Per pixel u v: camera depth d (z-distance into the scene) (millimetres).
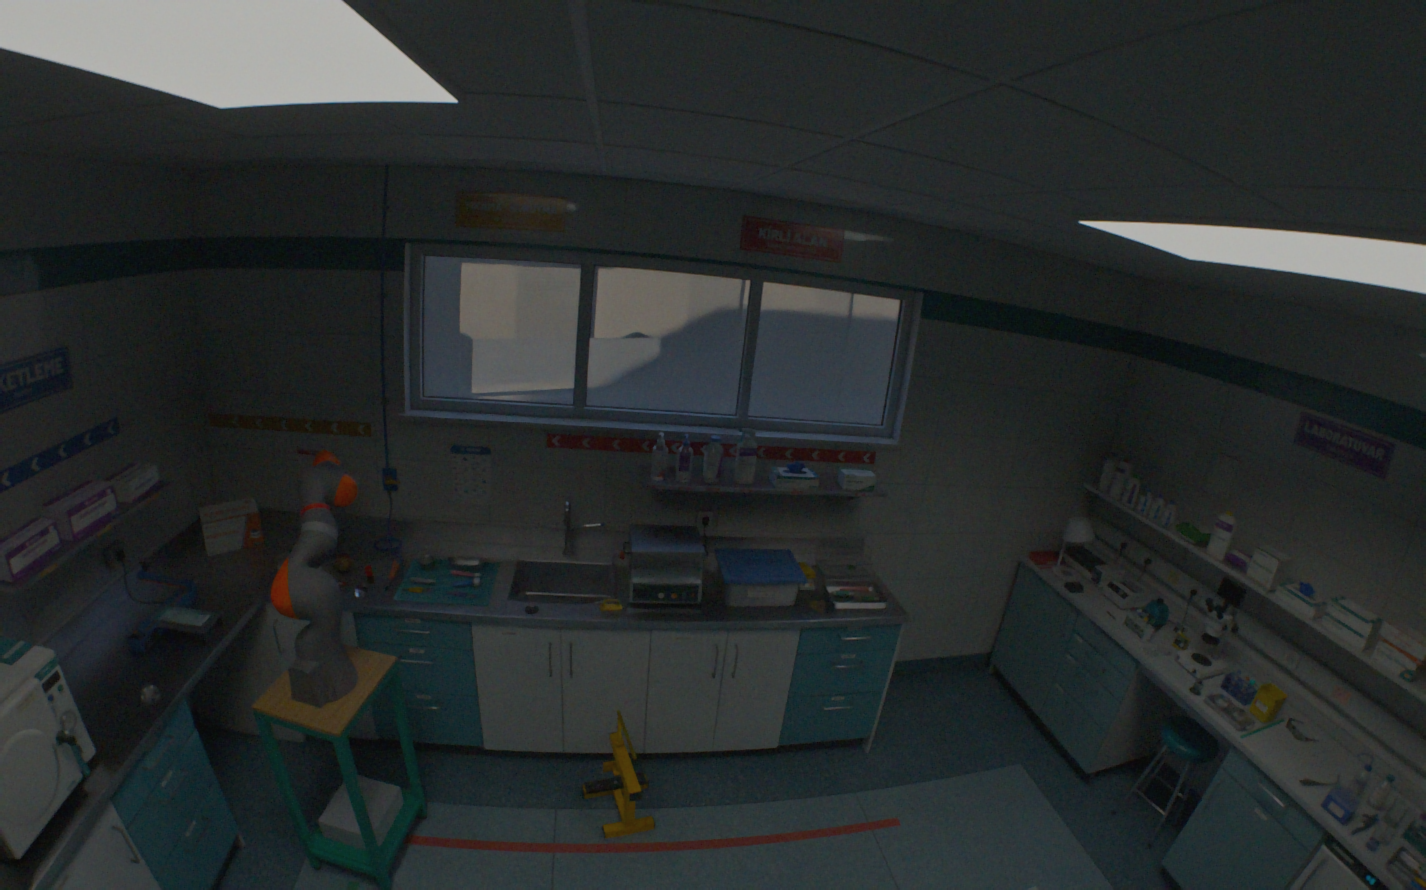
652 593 2652
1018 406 3341
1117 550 3442
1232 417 2645
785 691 2829
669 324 2990
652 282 2915
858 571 3192
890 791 2807
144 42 567
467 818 2342
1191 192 1032
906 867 2353
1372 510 1830
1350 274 1138
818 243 2865
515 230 2605
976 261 3037
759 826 2551
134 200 1815
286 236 2392
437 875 2030
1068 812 2636
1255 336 2498
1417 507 1616
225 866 1728
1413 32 267
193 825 1527
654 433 2973
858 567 3247
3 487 1255
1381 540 1773
